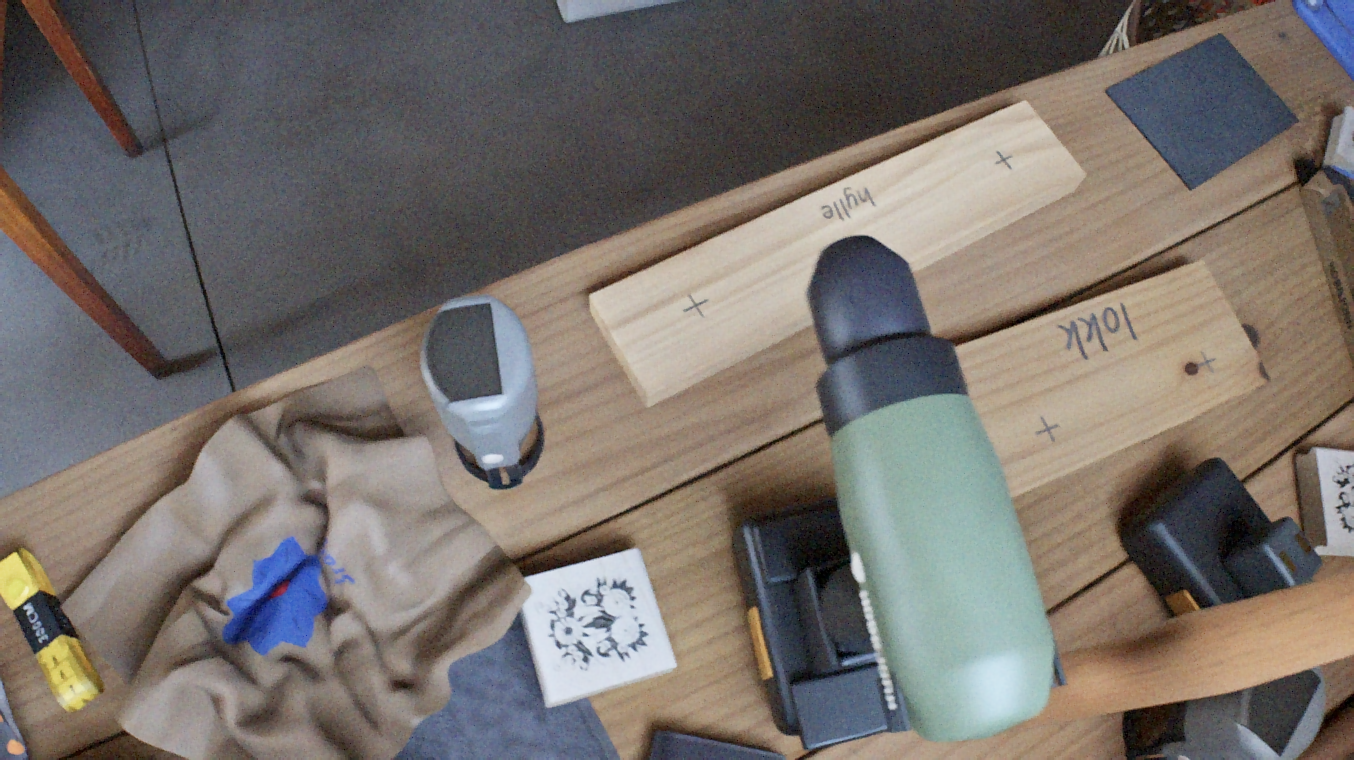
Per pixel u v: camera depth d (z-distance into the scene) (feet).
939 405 1.052
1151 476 1.829
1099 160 2.133
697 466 1.761
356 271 5.051
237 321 4.878
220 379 4.743
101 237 5.004
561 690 1.483
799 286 1.847
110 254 4.967
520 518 1.694
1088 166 2.122
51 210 5.046
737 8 6.015
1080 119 2.178
